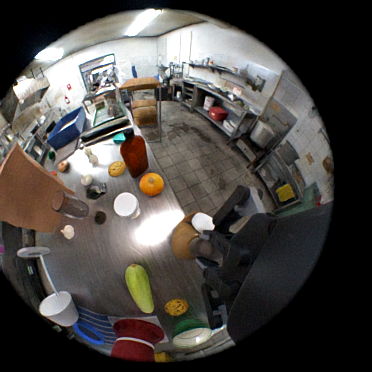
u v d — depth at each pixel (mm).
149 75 3134
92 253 293
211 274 63
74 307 125
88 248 300
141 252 304
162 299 218
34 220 204
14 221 106
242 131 1615
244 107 1022
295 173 656
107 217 359
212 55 882
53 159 538
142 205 380
